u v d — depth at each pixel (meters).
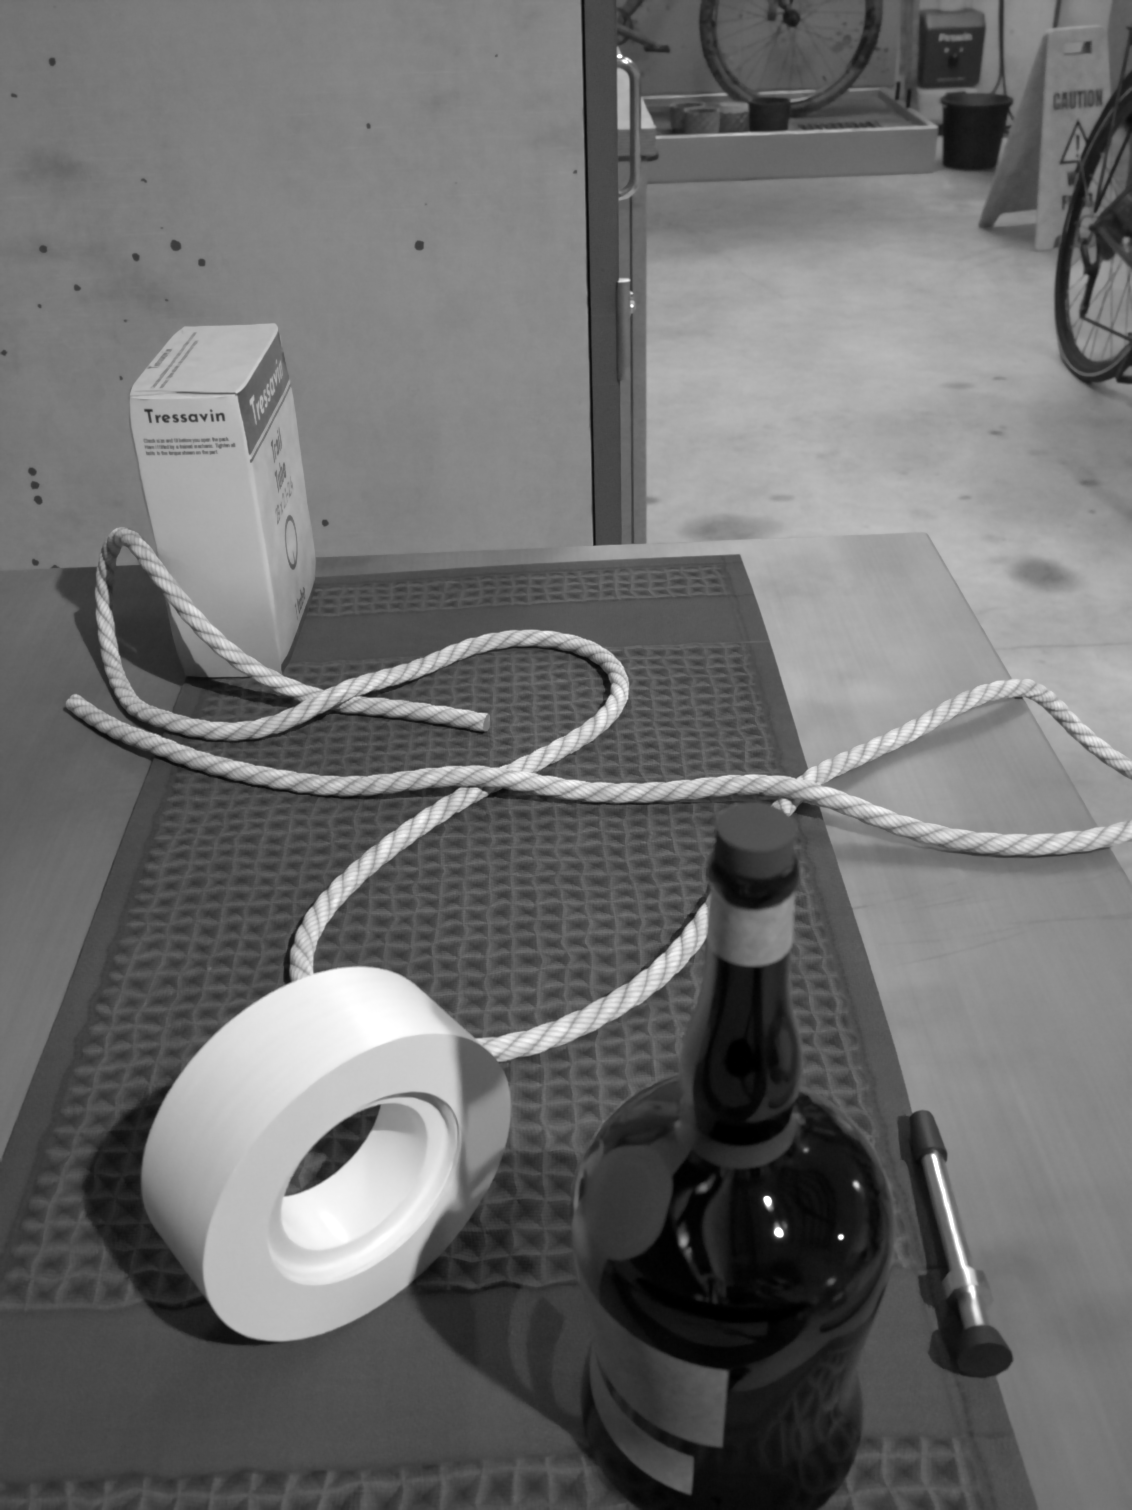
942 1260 0.350
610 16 0.717
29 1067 0.417
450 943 0.453
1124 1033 0.416
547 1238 0.358
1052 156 4.455
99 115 0.728
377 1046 0.304
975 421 3.312
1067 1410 0.320
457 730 0.559
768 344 3.829
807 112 5.866
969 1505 0.299
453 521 0.857
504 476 0.843
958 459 3.124
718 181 5.519
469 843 0.498
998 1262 0.352
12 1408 0.324
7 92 0.721
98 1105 0.400
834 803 0.494
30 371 0.799
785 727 0.555
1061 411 3.351
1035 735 0.550
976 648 0.608
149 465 0.545
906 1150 0.378
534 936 0.455
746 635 0.617
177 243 0.764
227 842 0.501
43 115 0.727
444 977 0.440
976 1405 0.318
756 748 0.543
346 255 0.771
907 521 2.862
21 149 0.736
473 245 0.770
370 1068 0.305
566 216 0.764
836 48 6.175
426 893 0.475
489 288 0.783
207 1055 0.309
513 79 0.726
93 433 0.819
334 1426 0.318
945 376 3.577
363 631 0.630
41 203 0.750
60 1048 0.420
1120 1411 0.319
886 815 0.491
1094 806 2.038
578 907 0.466
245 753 0.549
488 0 0.706
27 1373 0.331
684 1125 0.262
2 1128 0.398
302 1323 0.326
